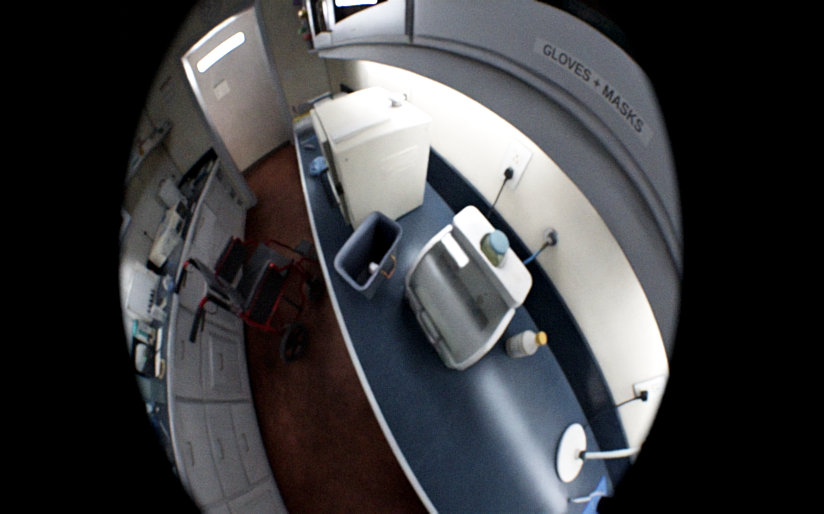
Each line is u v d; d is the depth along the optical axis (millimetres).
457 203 659
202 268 509
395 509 667
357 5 314
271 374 1046
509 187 430
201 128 898
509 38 85
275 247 1637
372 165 435
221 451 372
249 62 1401
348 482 747
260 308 733
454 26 119
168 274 464
